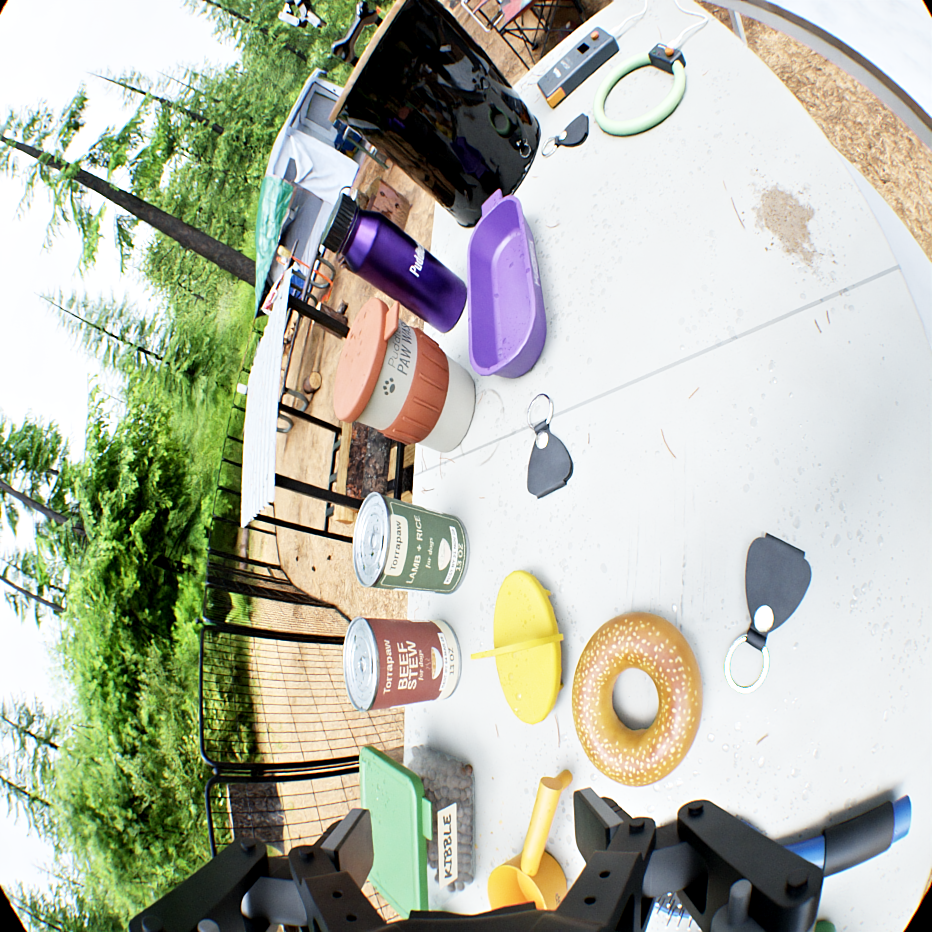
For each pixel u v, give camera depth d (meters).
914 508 0.071
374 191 3.052
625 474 0.254
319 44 10.232
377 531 0.319
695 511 0.205
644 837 0.059
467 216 0.489
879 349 0.101
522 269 0.393
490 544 0.349
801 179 0.149
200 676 0.912
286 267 4.319
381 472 1.073
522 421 0.351
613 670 0.199
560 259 0.354
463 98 0.345
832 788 0.074
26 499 3.056
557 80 0.389
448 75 0.323
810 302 0.149
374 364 0.307
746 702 0.144
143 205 6.015
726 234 0.209
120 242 5.923
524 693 0.251
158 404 5.841
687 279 0.235
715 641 0.173
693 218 0.235
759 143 0.180
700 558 0.195
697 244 0.230
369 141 0.396
